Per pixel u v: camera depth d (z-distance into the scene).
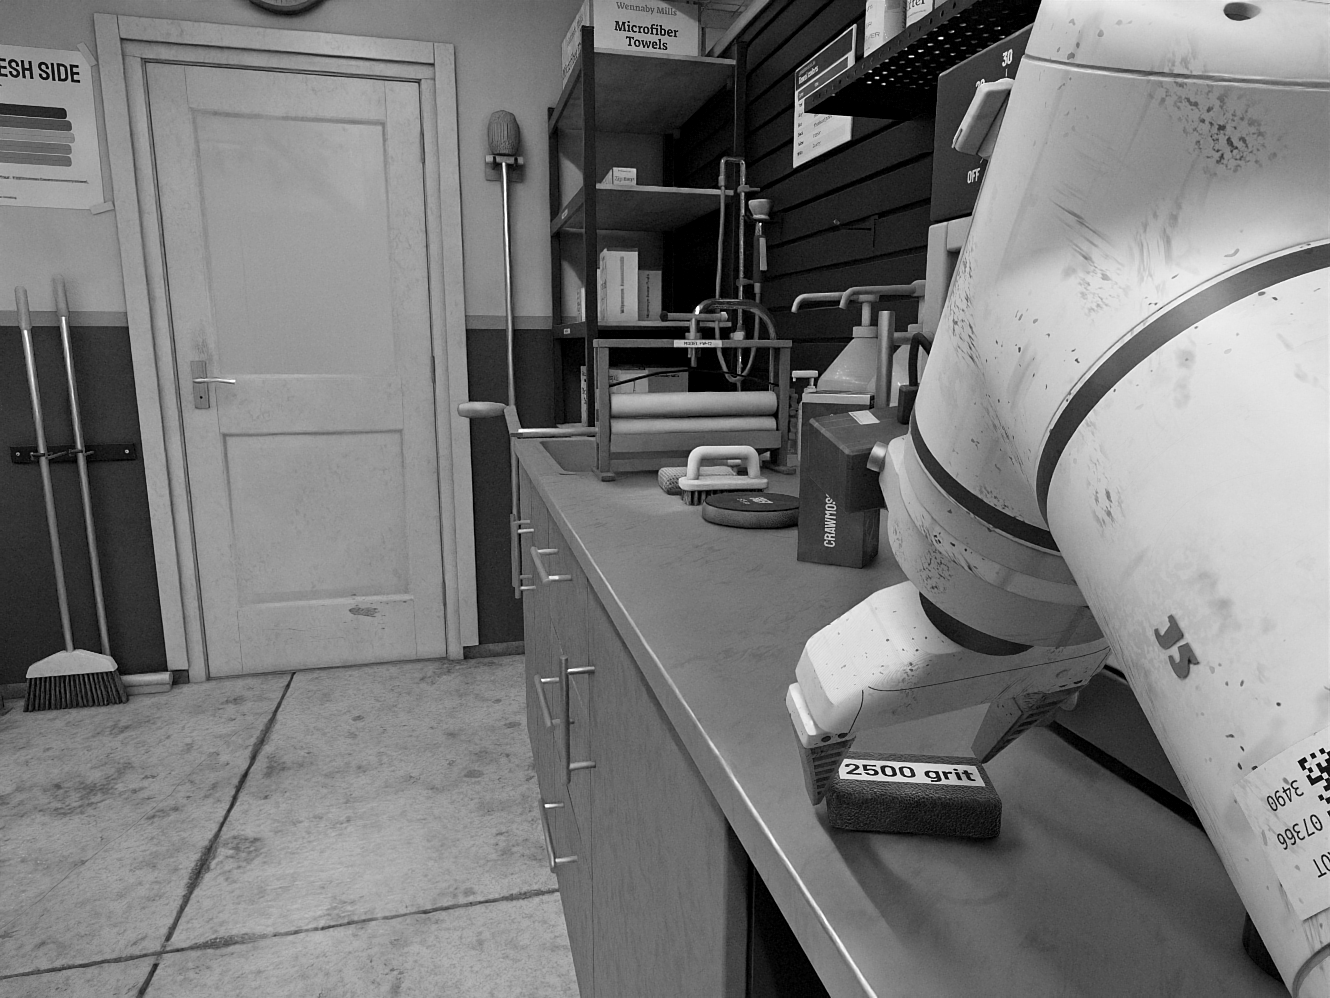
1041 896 0.376
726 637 0.706
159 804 2.100
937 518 0.276
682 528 1.119
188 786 2.186
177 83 2.540
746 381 2.307
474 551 2.990
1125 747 0.465
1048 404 0.196
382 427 2.867
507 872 1.835
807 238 1.909
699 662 0.651
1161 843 0.416
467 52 2.709
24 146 2.459
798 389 1.961
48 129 2.466
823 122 1.757
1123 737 0.466
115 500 2.688
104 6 2.448
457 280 2.811
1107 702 0.477
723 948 0.547
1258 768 0.134
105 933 1.642
